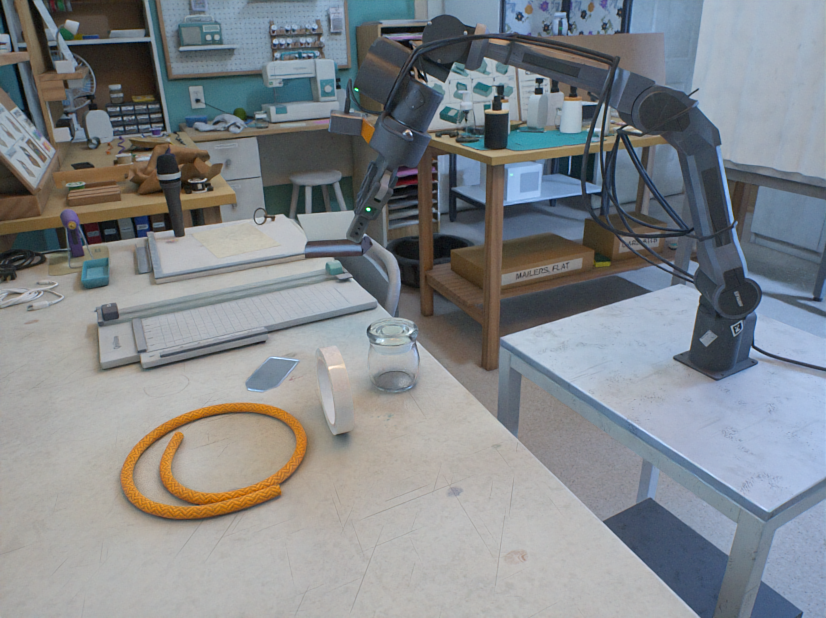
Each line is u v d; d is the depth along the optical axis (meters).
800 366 0.892
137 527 0.584
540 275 2.463
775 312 2.638
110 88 2.938
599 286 2.968
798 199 3.151
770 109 1.783
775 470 0.688
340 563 0.536
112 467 0.668
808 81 1.663
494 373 2.254
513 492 0.611
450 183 3.958
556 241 2.655
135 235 3.325
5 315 1.057
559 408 2.033
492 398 2.102
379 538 0.562
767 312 2.641
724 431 0.757
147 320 0.980
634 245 2.671
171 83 3.253
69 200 1.496
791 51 1.696
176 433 0.702
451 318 2.695
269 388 0.806
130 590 0.516
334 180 3.350
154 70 3.058
